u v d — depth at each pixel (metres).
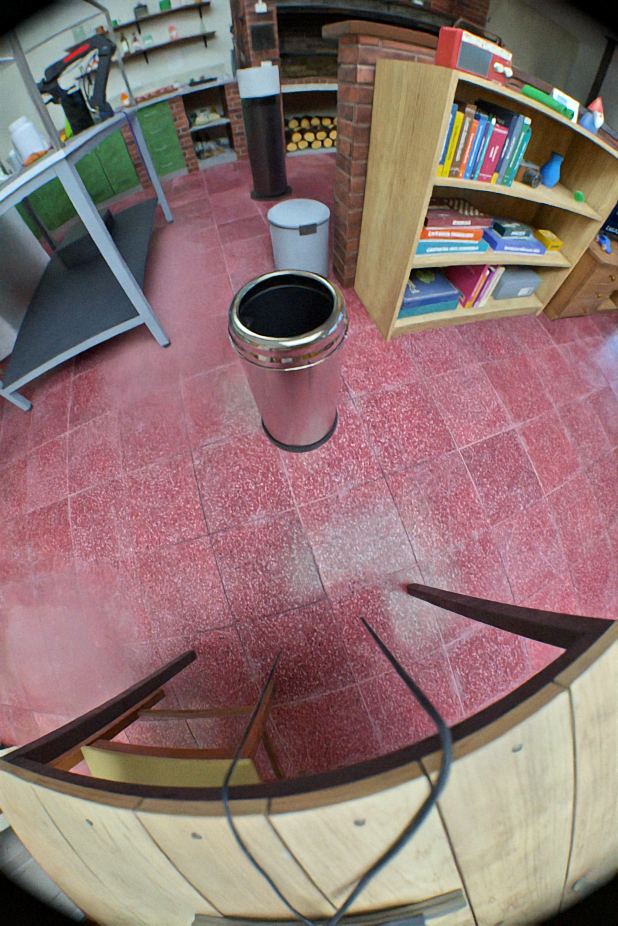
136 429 1.044
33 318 1.023
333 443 1.006
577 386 1.081
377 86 0.401
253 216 1.520
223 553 0.896
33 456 1.022
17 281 1.107
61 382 1.147
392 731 0.685
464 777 0.113
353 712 0.718
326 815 0.108
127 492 0.964
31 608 0.800
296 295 0.647
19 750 0.140
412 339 1.148
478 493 0.938
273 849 0.093
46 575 0.852
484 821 0.090
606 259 0.747
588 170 0.496
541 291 1.113
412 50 0.285
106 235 0.617
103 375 1.140
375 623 0.817
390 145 0.532
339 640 0.803
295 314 0.708
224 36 0.855
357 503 0.940
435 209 0.695
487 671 0.733
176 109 1.284
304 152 1.963
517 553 0.862
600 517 0.876
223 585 0.865
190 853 0.084
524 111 0.407
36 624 0.779
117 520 0.930
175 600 0.845
